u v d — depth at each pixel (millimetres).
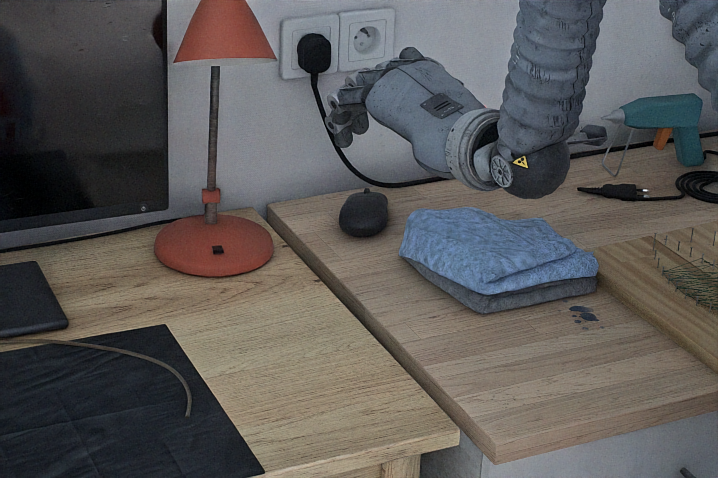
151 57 1970
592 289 2120
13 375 1902
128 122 1994
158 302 2063
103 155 2000
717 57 1440
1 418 1824
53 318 1991
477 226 2133
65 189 2000
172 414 1846
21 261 2140
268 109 2269
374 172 2385
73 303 2052
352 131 2134
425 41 2330
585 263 2098
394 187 2367
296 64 2248
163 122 2011
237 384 1907
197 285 2104
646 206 2354
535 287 2083
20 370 1912
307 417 1853
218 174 2278
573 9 1662
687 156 2463
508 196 2364
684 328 2022
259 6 2199
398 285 2125
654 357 1996
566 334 2035
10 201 1980
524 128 1767
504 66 2404
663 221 2314
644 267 2155
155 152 2024
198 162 2257
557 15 1664
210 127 2116
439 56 2350
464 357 1978
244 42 1915
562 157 1810
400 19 2298
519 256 2058
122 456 1772
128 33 1946
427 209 2179
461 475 1934
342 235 2239
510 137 1785
